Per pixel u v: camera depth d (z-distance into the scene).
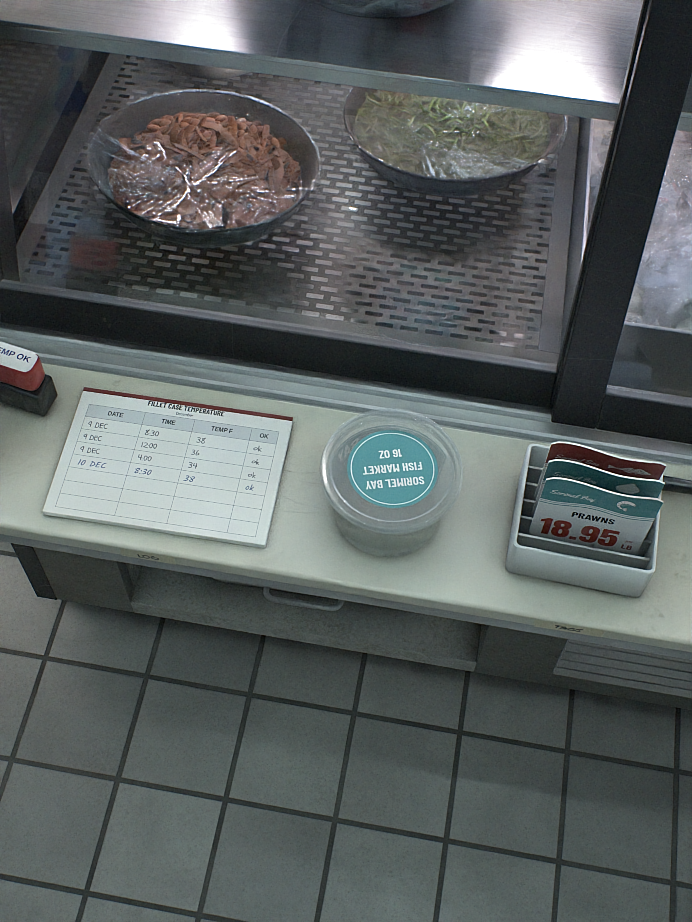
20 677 1.697
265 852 1.574
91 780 1.620
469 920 1.533
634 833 1.595
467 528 1.022
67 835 1.581
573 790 1.624
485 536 1.019
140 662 1.712
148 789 1.615
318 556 1.006
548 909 1.542
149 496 1.027
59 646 1.723
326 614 1.584
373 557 1.006
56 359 1.127
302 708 1.680
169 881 1.552
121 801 1.606
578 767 1.641
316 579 0.996
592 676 1.515
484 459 1.060
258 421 1.070
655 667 1.462
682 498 1.042
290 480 1.045
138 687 1.692
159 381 1.123
